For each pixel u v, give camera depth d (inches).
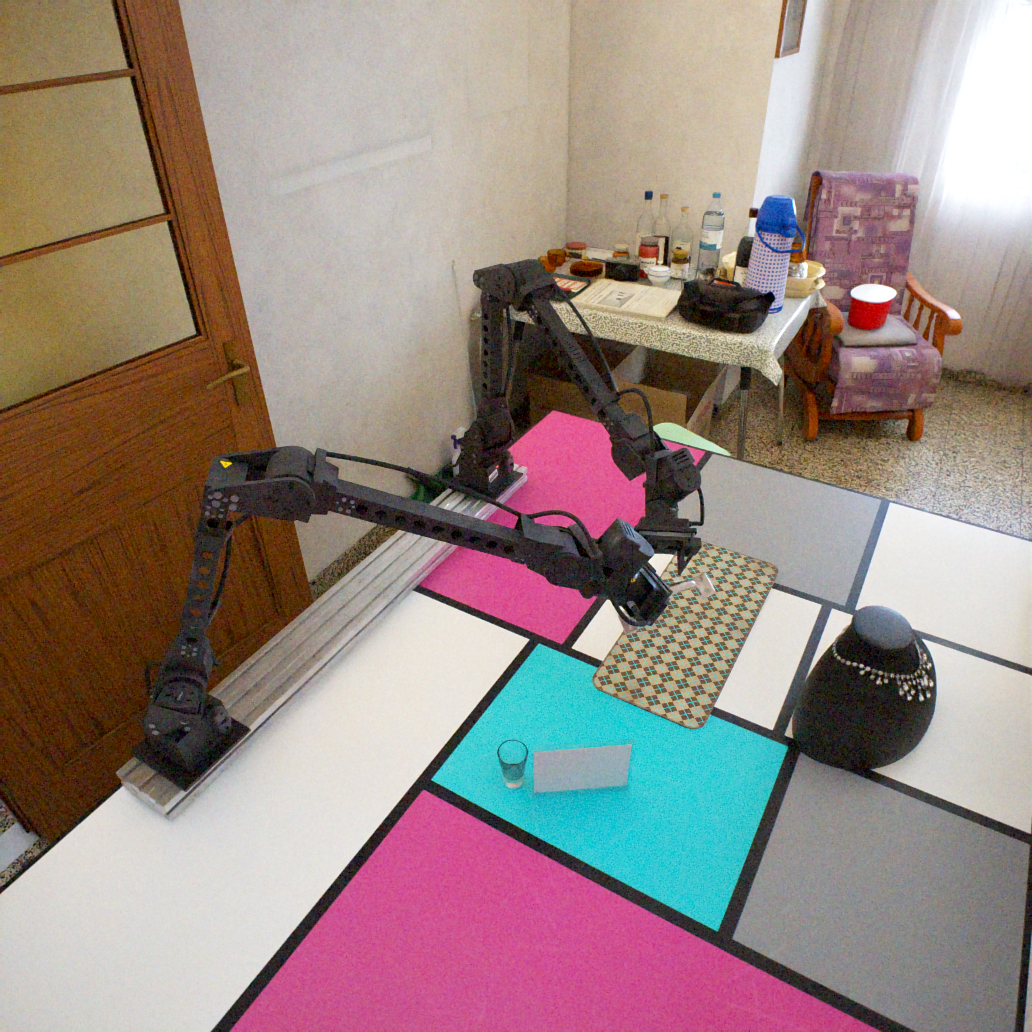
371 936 39.38
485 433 65.73
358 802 45.98
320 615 57.20
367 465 105.36
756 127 112.15
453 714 51.42
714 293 101.37
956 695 51.80
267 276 79.77
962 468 127.10
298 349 87.06
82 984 37.22
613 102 120.74
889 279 134.77
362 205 89.18
